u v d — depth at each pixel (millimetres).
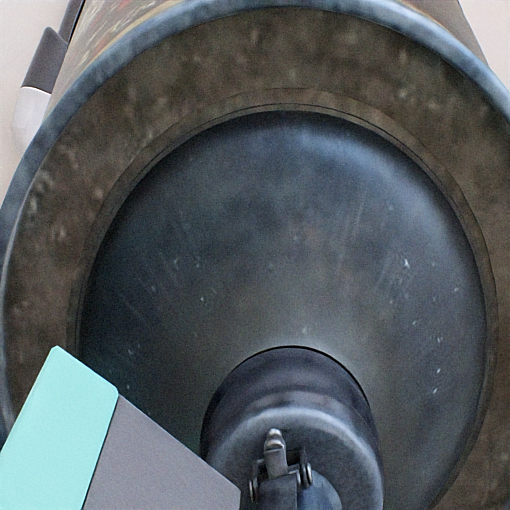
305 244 102
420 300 106
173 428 107
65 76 117
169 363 106
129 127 106
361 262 103
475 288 110
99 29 116
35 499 53
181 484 63
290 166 103
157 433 66
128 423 65
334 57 104
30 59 242
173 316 105
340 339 102
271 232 102
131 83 104
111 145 107
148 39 99
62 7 243
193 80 105
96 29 117
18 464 54
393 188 104
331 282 102
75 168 108
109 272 108
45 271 112
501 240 111
